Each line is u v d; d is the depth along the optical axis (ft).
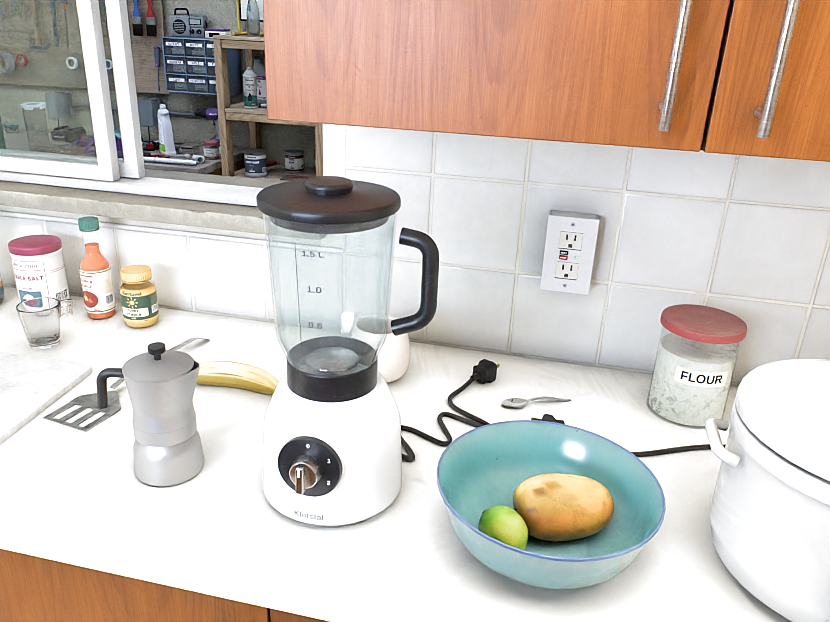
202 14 12.160
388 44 2.587
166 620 2.672
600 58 2.442
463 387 3.594
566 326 3.902
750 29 2.307
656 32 2.373
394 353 3.535
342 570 2.441
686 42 2.363
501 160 3.645
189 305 4.426
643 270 3.689
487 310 3.974
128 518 2.644
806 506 2.108
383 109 2.681
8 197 4.305
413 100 2.642
